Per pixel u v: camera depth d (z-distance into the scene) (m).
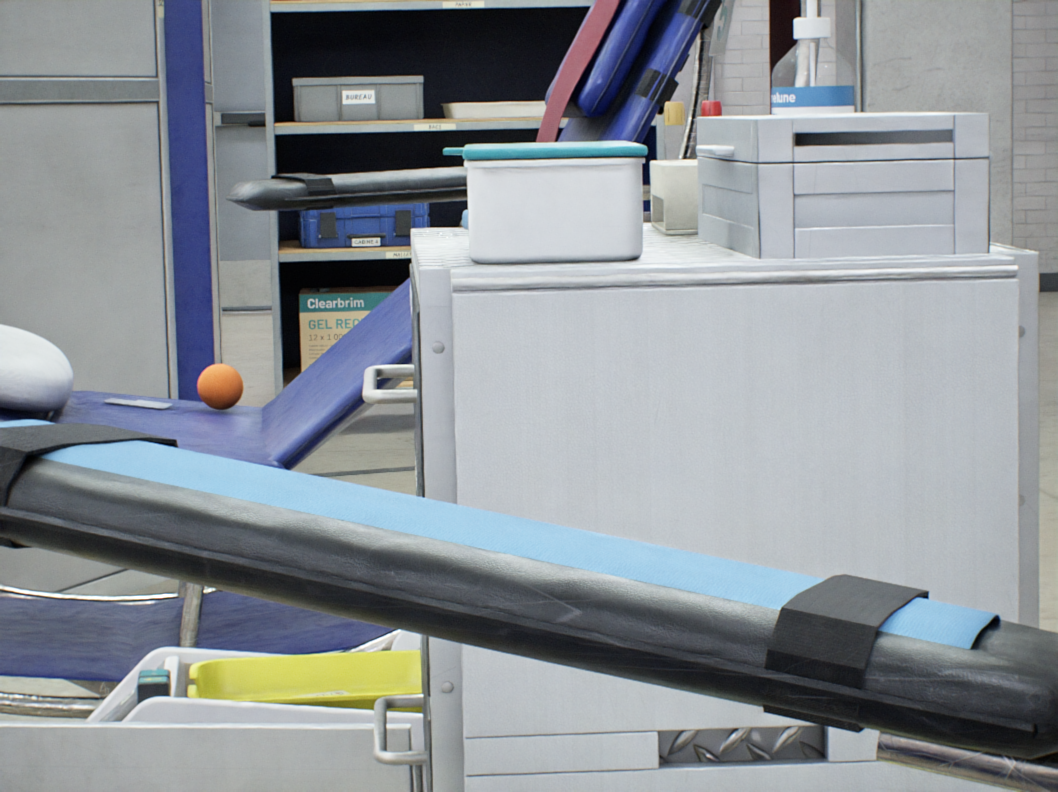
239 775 2.224
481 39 8.687
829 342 1.617
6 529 0.848
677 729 1.639
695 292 1.609
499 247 1.673
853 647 0.771
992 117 7.646
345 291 8.247
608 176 1.669
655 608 0.789
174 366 5.506
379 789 2.211
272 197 2.711
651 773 1.641
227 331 12.201
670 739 1.679
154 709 2.485
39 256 5.032
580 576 0.806
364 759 2.209
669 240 1.925
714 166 1.842
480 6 8.017
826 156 1.655
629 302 1.607
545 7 8.695
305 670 2.720
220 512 0.833
